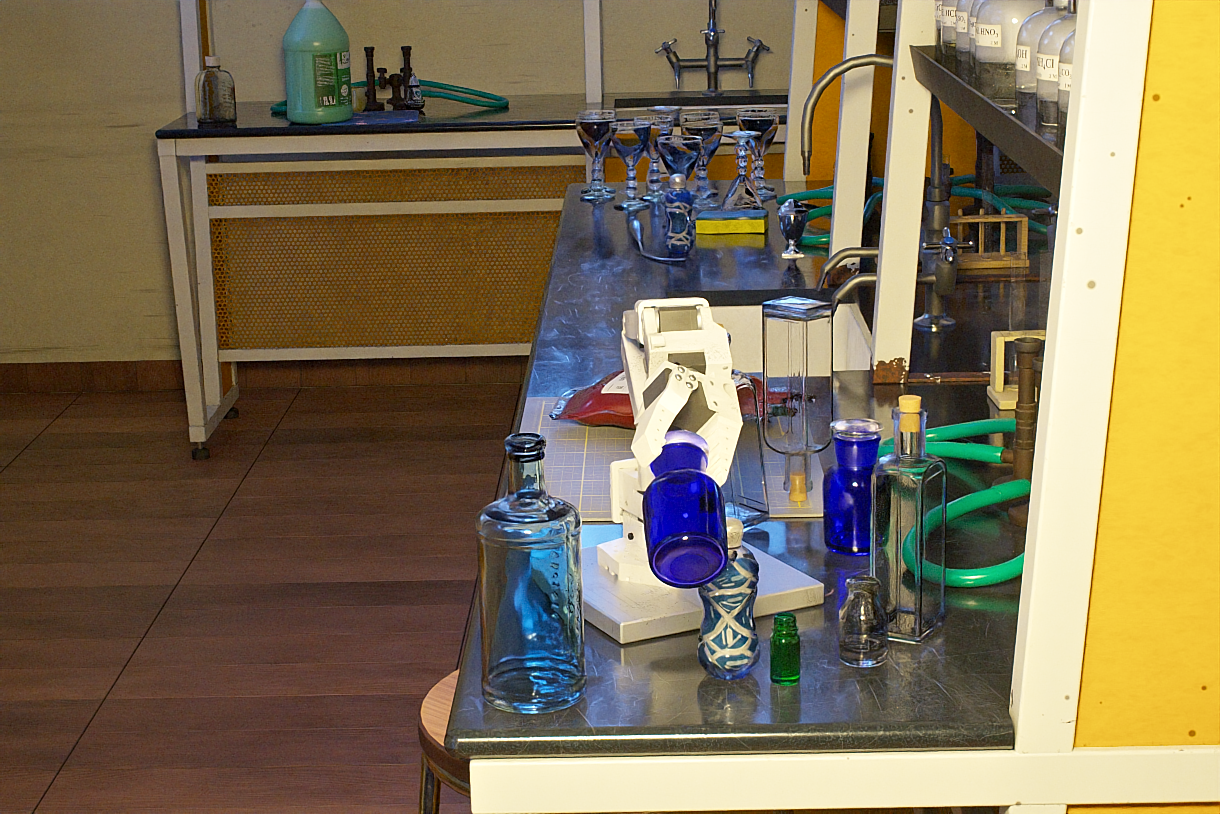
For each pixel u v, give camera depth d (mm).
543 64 5669
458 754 1486
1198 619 1463
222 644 3974
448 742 1488
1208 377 1421
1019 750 1481
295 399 5767
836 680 1559
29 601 4233
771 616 1693
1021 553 1827
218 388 5368
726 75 5670
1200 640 1467
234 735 3558
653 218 3540
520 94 5690
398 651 3916
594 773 1489
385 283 5326
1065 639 1460
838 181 2930
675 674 1578
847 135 2914
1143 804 1497
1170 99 1377
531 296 5329
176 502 4865
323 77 4884
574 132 4893
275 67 5682
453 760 1822
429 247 5795
